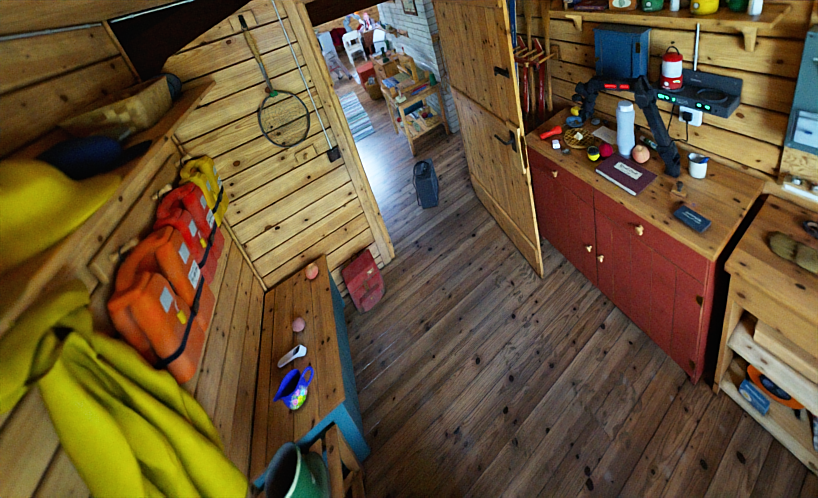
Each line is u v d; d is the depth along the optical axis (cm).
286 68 177.8
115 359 73.8
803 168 113.8
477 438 143.5
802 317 92.7
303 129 189.3
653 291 140.0
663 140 136.6
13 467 59.1
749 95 121.9
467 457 139.1
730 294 112.1
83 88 110.9
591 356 158.7
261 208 185.4
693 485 117.1
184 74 154.1
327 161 201.2
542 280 198.7
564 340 167.6
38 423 65.0
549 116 224.4
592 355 158.9
